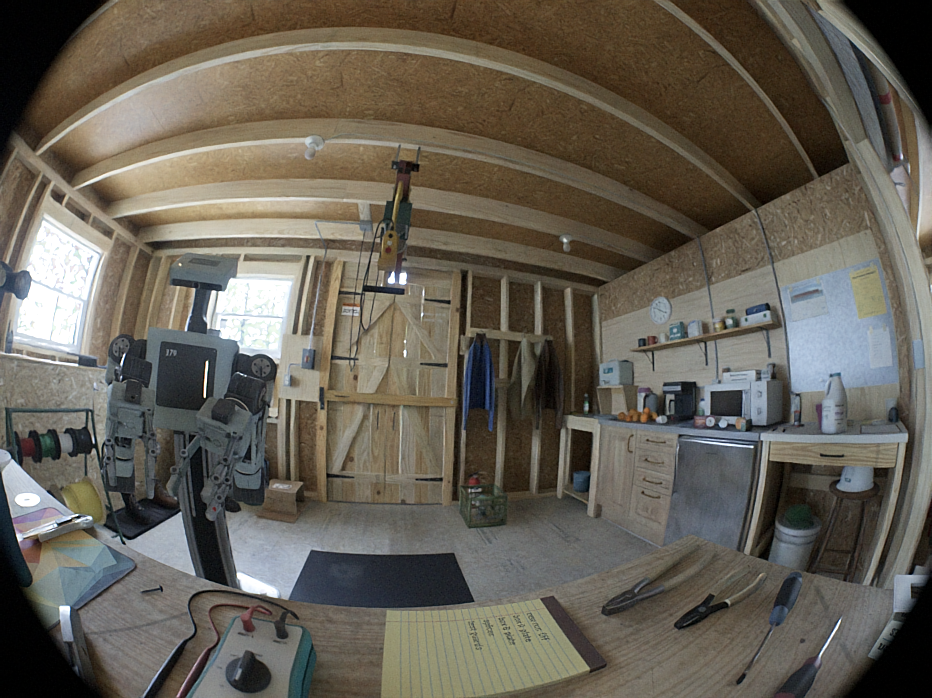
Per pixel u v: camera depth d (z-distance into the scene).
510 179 1.870
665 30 0.572
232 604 0.171
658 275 2.419
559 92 1.096
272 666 0.099
